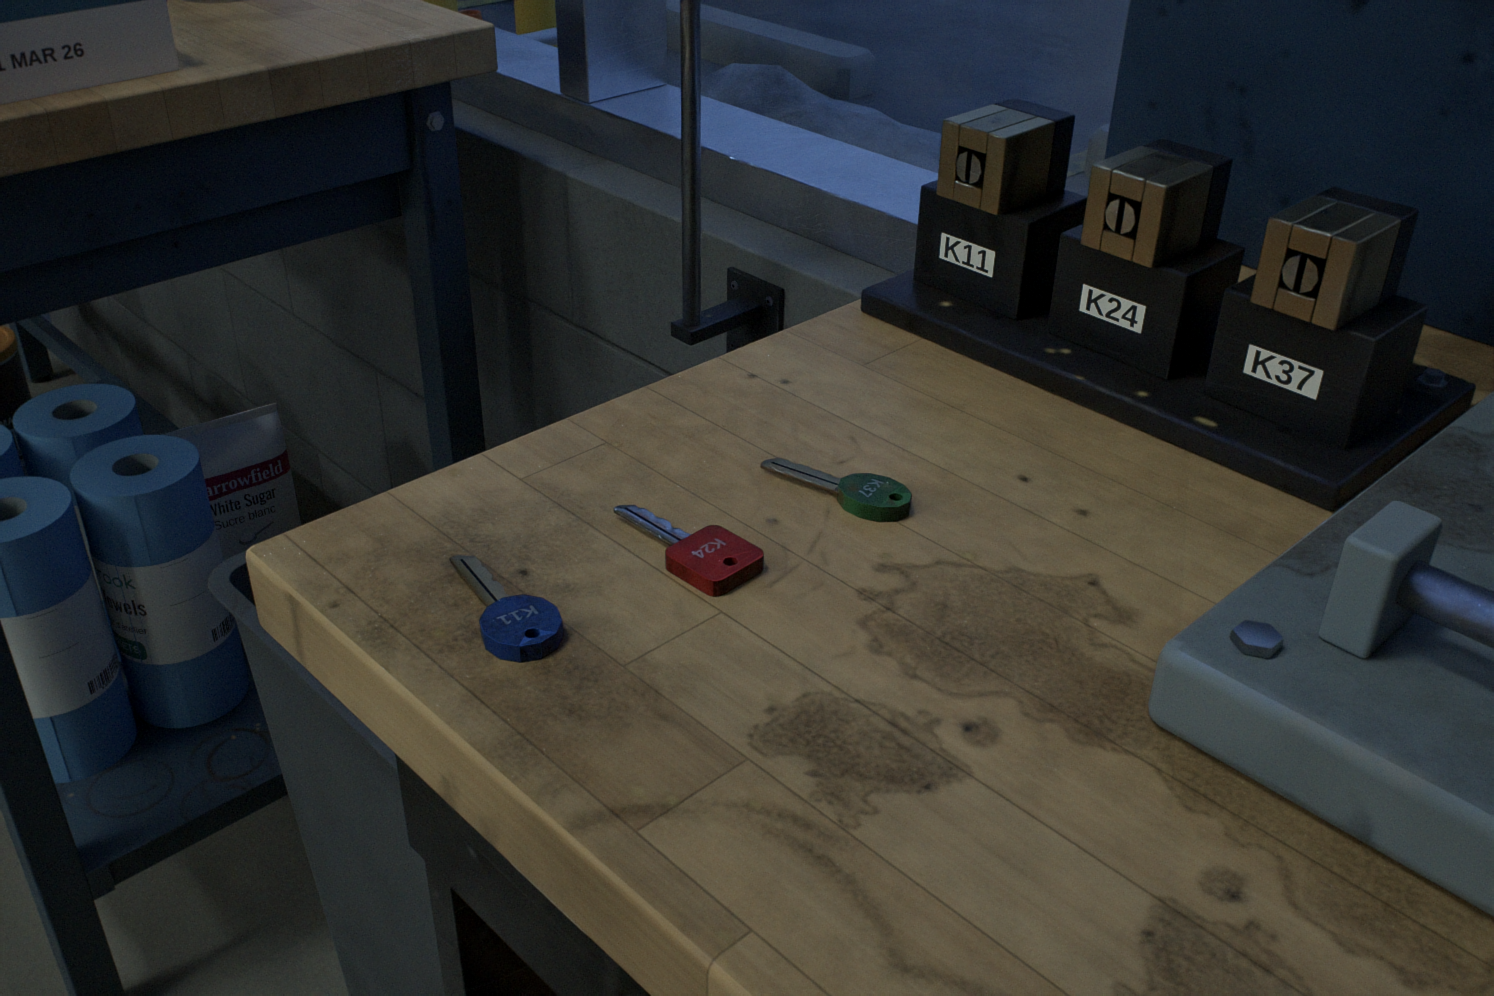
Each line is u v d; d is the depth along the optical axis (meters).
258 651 1.058
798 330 0.630
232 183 1.110
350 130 1.163
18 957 1.426
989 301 0.621
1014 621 0.449
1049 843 0.368
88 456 1.340
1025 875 0.358
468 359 1.333
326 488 1.928
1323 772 0.367
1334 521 0.447
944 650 0.436
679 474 0.523
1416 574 0.378
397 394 1.658
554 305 1.338
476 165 1.350
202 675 1.408
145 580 1.330
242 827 1.584
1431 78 0.604
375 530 0.488
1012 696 0.418
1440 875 0.352
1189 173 0.543
